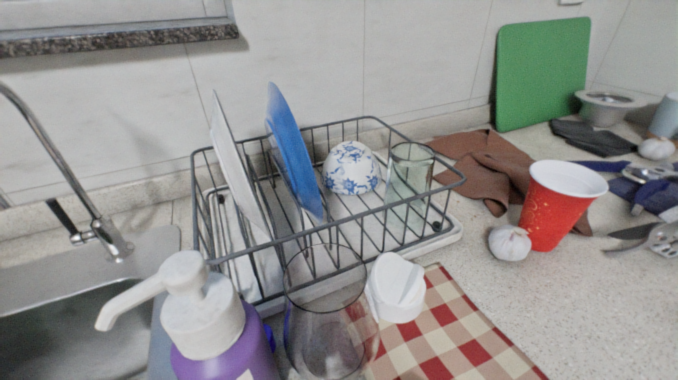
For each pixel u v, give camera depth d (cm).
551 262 38.4
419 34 57.3
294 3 45.8
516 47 66.2
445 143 63.2
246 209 32.4
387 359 28.8
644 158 59.7
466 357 28.7
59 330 37.8
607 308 32.8
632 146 61.8
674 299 33.5
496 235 38.1
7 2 40.9
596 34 77.6
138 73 42.2
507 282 36.1
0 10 41.0
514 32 65.0
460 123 72.6
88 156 45.0
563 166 38.4
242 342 18.8
